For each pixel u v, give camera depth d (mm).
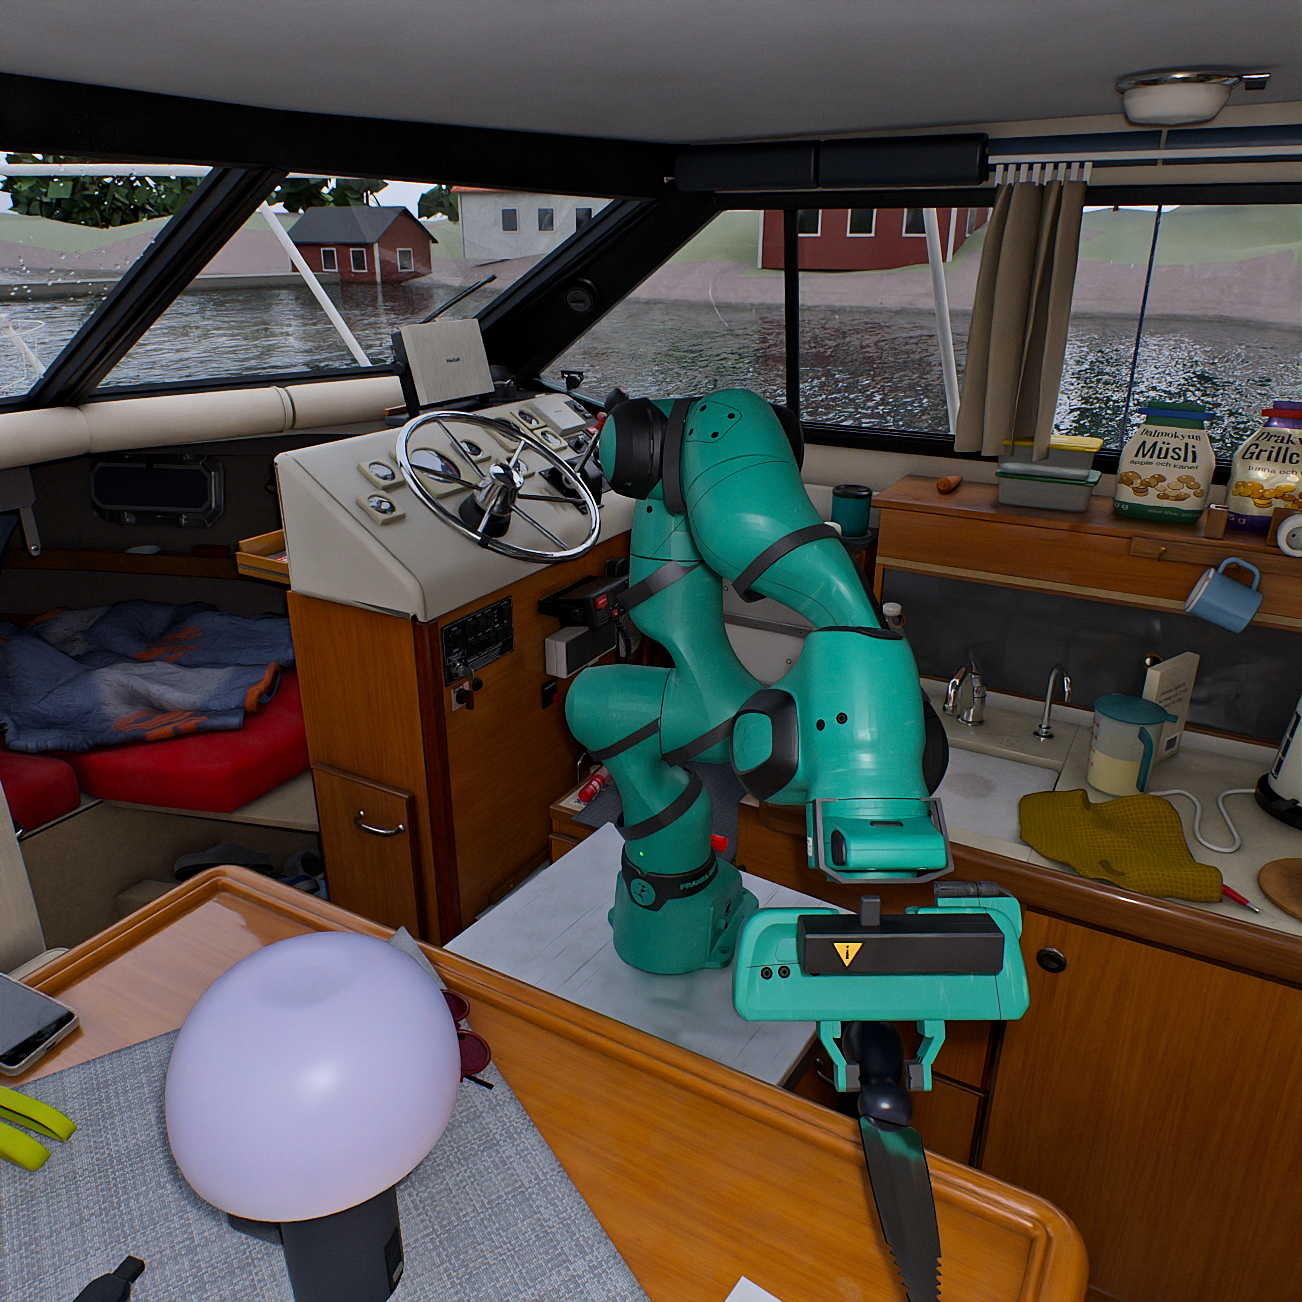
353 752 1933
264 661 2513
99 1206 788
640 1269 743
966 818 1599
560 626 2106
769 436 920
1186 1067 1402
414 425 1816
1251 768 1721
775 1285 732
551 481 2107
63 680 2244
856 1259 751
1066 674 1701
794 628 2076
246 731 2245
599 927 1371
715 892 1300
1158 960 1372
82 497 2985
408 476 1704
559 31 980
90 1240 761
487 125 1673
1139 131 1652
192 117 1347
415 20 926
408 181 1642
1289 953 1269
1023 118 1691
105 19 904
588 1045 946
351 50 1054
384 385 2306
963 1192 791
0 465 1813
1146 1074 1435
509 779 2044
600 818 1836
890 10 915
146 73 1164
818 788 714
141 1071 915
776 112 1569
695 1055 919
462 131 1663
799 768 746
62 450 1899
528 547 1928
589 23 949
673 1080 905
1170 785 1666
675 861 1240
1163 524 1756
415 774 1865
